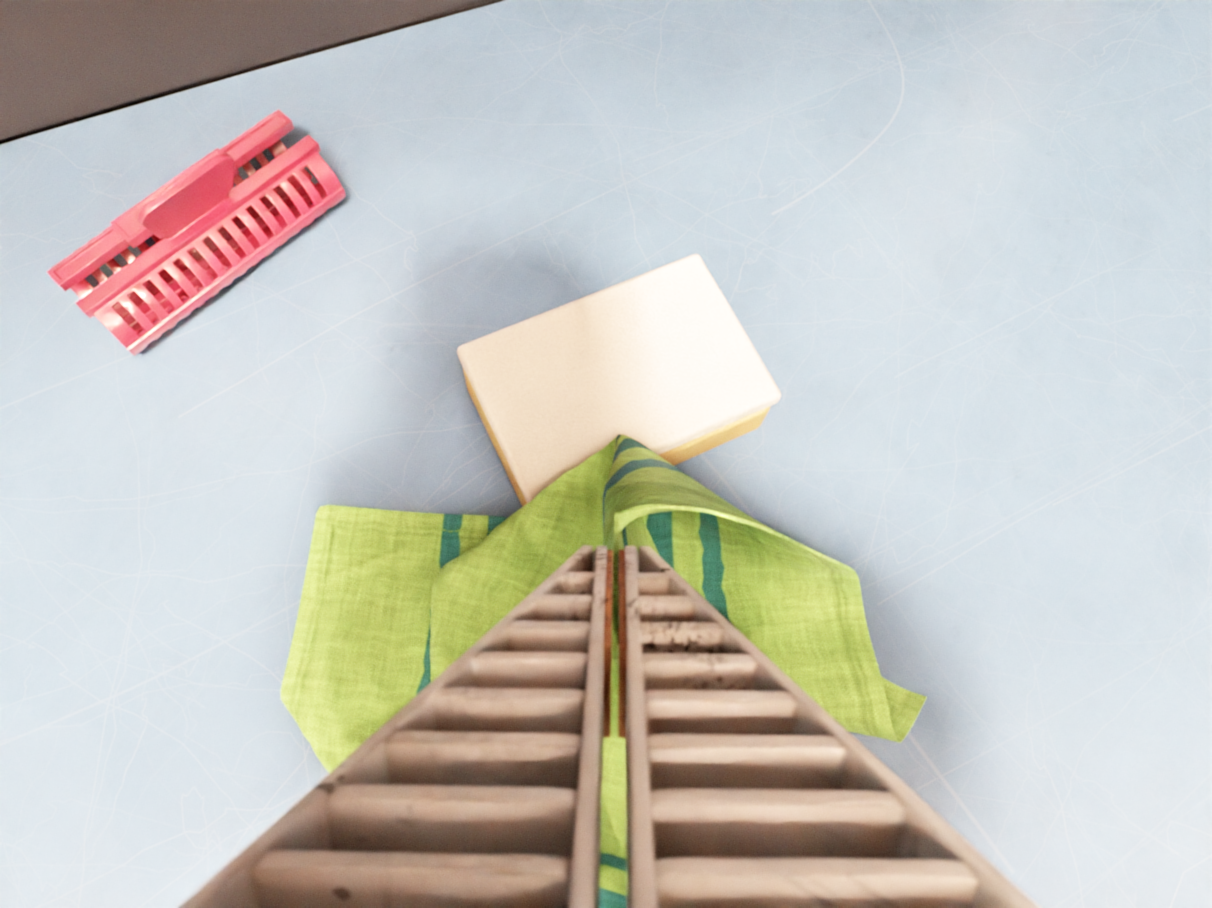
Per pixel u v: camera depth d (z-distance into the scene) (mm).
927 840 77
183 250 313
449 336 338
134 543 305
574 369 302
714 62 392
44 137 360
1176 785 295
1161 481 334
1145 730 301
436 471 320
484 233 355
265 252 330
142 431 319
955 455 333
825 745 90
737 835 81
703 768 90
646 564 148
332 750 277
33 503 308
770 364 342
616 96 382
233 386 327
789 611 299
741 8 404
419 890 72
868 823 80
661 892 71
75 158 357
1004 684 304
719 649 119
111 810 276
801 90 389
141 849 272
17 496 308
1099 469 334
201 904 66
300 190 354
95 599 298
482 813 81
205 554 305
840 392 339
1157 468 335
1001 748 297
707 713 99
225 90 373
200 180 291
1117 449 337
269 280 343
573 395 299
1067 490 330
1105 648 310
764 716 99
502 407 296
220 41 359
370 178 361
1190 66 407
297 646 294
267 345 333
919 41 403
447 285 346
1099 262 366
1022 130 388
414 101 376
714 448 328
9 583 298
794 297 353
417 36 388
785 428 333
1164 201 379
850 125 384
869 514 323
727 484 324
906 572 316
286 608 300
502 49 388
